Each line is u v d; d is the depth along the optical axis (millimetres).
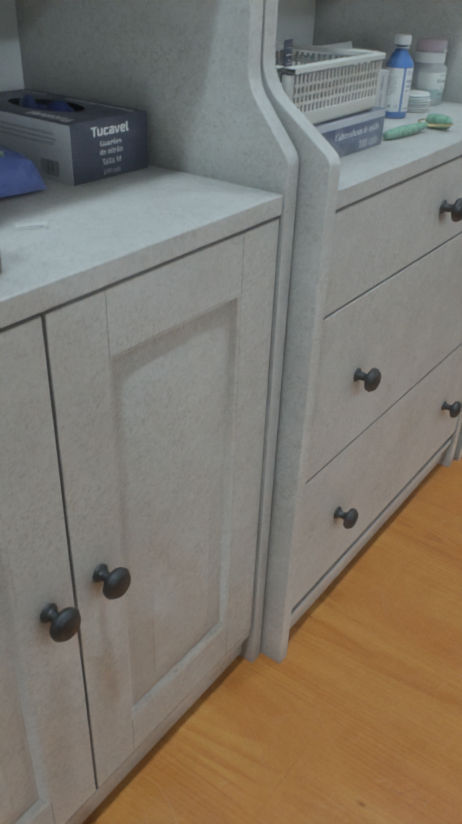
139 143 818
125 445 706
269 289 809
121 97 841
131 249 609
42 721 744
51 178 787
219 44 736
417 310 1114
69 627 668
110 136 782
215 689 1114
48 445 608
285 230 785
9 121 793
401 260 994
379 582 1314
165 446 753
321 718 1076
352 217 832
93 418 643
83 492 668
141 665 885
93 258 589
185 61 768
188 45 758
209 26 734
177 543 843
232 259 731
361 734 1056
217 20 726
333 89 847
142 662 883
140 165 831
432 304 1161
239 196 751
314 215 781
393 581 1317
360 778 999
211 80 759
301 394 896
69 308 573
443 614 1253
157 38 778
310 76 798
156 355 694
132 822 941
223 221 695
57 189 757
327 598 1278
